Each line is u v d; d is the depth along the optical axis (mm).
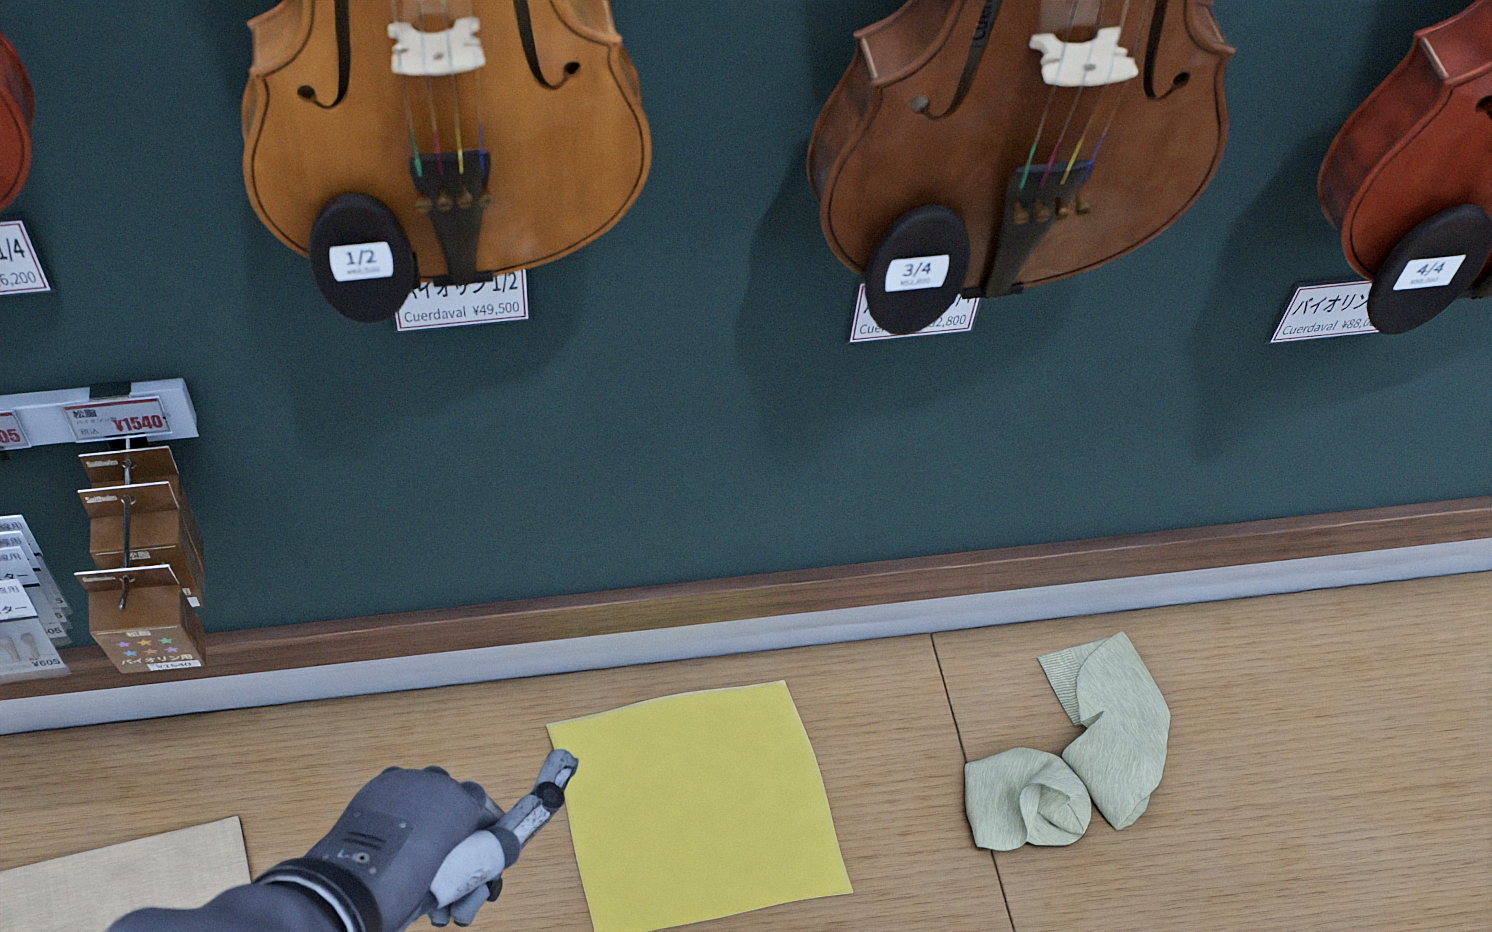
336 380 905
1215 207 876
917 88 671
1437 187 757
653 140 787
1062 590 1242
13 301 824
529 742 1216
